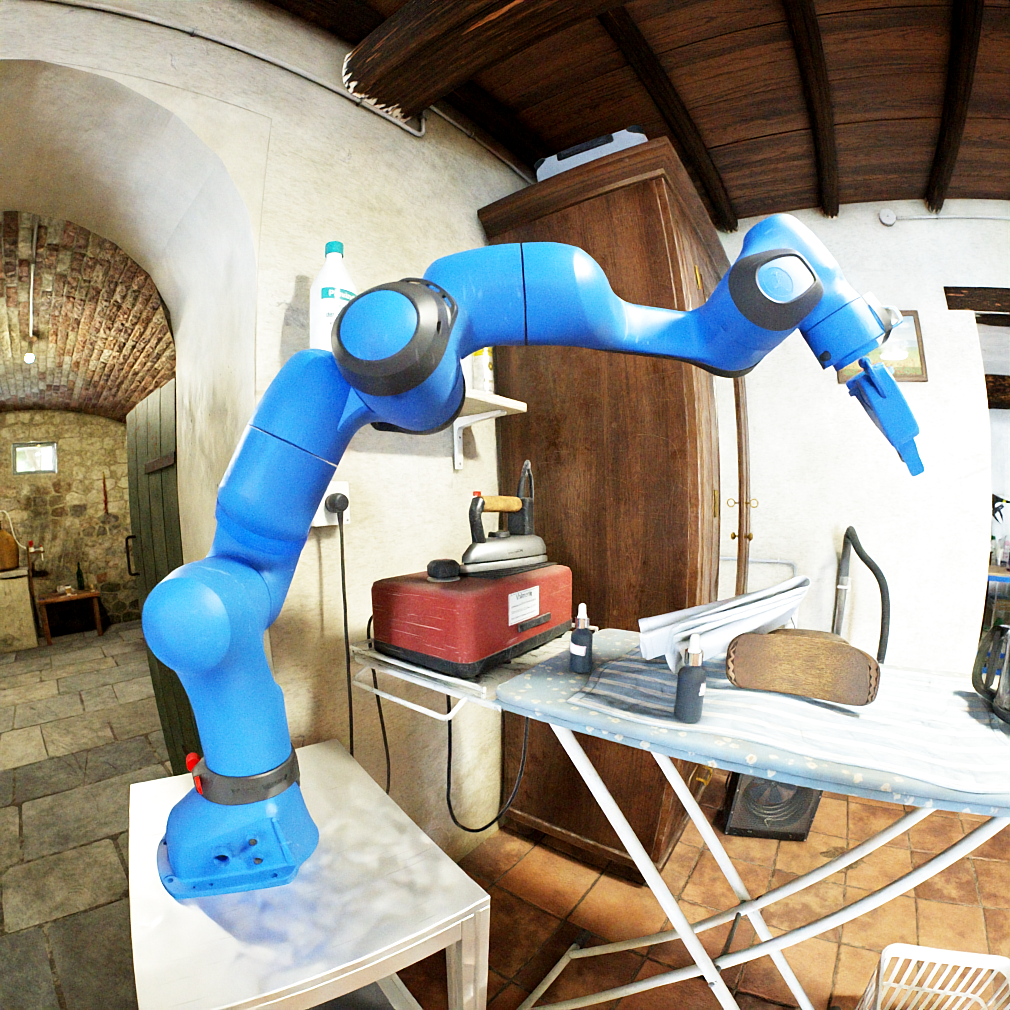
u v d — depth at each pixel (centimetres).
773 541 170.2
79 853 116.9
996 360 123.9
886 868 85.8
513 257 38.1
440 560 75.4
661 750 44.1
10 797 137.2
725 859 62.7
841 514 147.8
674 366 91.0
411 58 69.8
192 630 37.2
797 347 149.0
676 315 46.9
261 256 73.9
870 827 105.5
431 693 116.7
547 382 114.3
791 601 49.5
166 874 44.1
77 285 175.8
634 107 98.7
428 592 68.8
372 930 39.9
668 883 110.1
